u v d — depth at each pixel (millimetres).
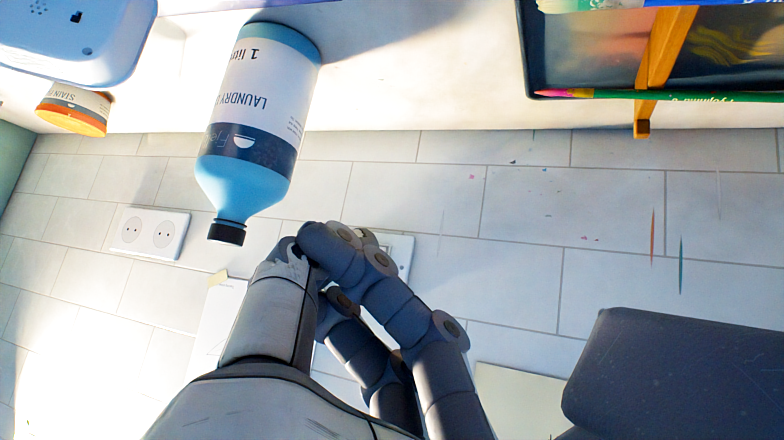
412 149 569
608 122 462
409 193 550
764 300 378
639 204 442
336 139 624
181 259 665
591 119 462
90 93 623
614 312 55
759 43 306
